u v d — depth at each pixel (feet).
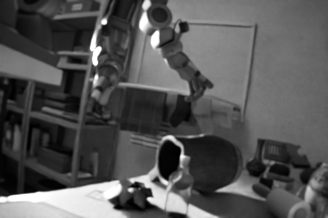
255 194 2.342
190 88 2.609
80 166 7.094
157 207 1.685
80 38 8.034
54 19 7.145
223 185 2.141
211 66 6.280
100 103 2.070
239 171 2.201
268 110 5.662
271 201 1.798
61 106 6.781
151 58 6.972
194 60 6.469
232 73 6.058
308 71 5.342
